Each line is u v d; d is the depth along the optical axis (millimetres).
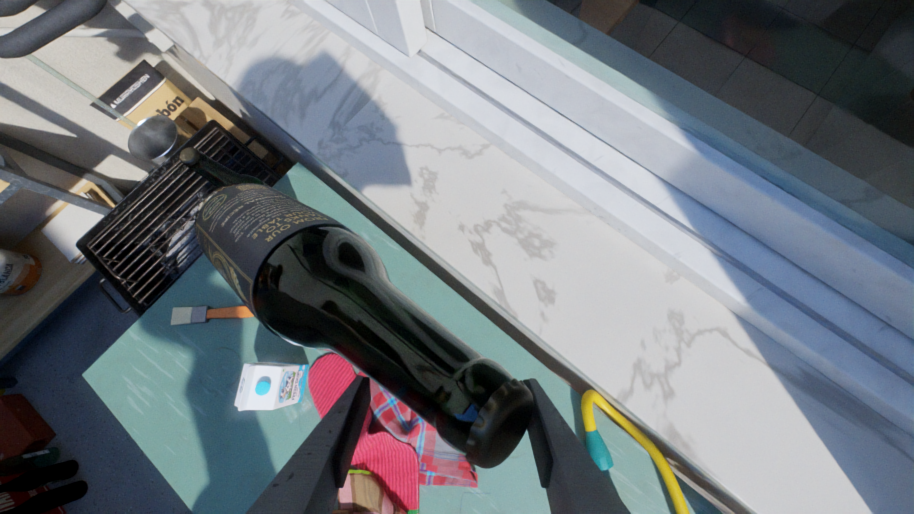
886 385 251
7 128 1132
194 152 440
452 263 315
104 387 605
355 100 365
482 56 325
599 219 318
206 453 569
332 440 88
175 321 617
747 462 264
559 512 83
